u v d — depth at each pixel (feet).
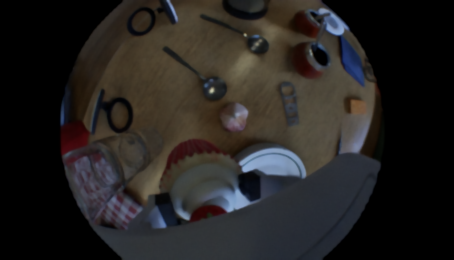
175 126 1.033
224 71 0.994
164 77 0.984
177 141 1.047
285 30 0.955
